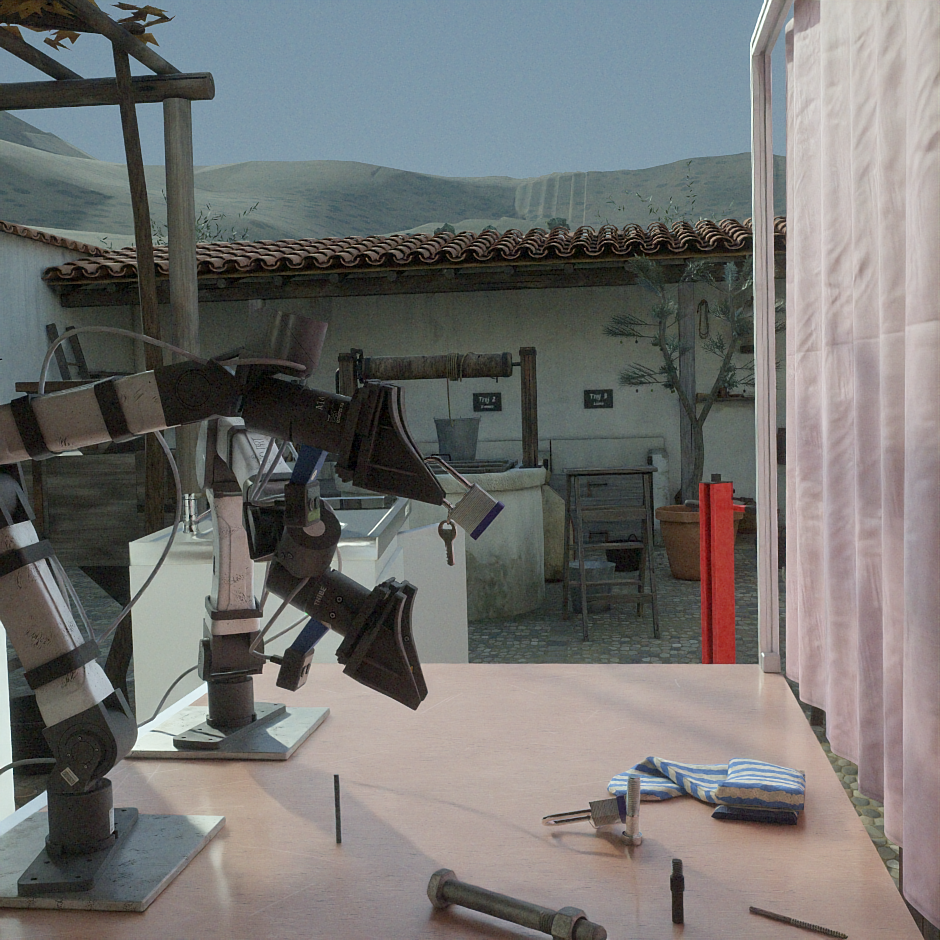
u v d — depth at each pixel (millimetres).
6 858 1185
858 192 1292
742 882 1101
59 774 1150
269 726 1642
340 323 11089
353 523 3217
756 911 1034
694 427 7912
